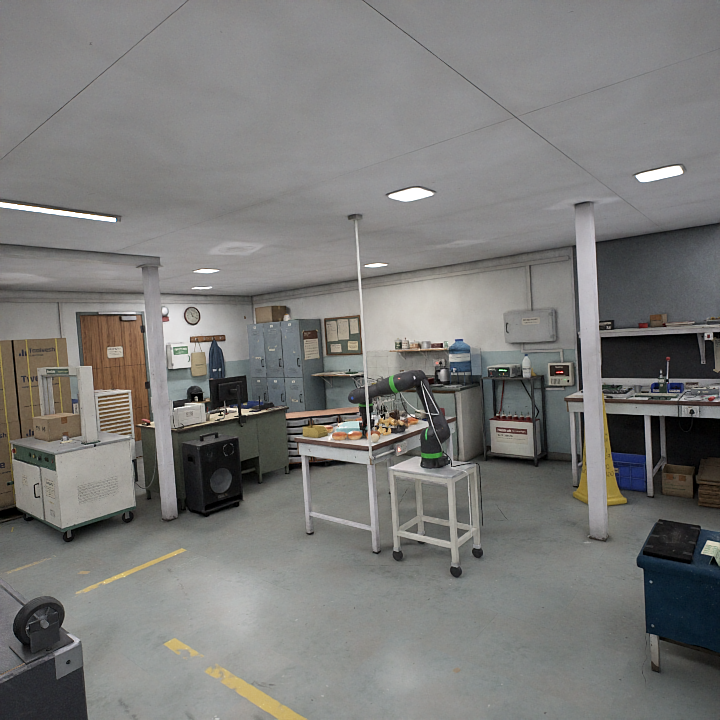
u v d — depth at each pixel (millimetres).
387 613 2718
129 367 6932
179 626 2723
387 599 2861
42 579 3401
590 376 3406
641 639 2361
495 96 1725
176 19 1210
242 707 2088
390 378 3378
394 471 3294
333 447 3622
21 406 4793
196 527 4186
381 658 2345
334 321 7436
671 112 1959
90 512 4116
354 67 1479
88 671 2389
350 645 2459
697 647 2069
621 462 4417
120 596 3097
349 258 5144
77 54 1326
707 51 1518
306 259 5027
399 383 3323
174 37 1280
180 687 2235
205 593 3065
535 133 2084
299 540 3778
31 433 4852
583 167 2590
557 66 1549
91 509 4123
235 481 4636
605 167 2615
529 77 1607
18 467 4464
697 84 1733
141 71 1427
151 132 1834
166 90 1541
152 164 2154
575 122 1996
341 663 2328
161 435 4348
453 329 6216
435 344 6215
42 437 4474
